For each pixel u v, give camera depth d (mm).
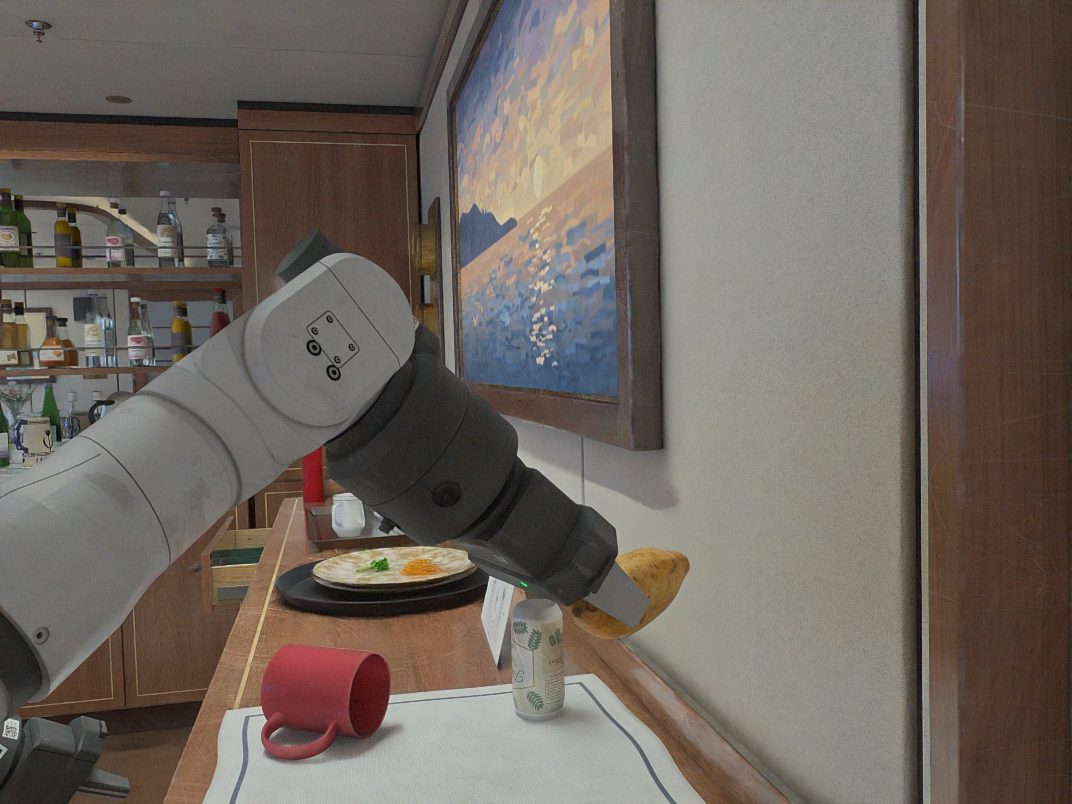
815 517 618
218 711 943
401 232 3165
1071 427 398
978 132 381
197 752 843
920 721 526
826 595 608
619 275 908
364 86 2932
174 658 3059
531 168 1353
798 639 647
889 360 529
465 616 1273
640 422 892
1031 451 393
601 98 997
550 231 1251
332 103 3111
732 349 737
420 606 1297
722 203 745
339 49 2586
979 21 379
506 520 498
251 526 3179
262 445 386
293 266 480
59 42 2477
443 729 879
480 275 1854
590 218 1056
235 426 381
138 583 345
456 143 2119
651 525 945
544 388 1322
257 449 386
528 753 820
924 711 509
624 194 884
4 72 2710
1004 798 398
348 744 850
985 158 382
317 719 842
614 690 972
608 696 953
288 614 1308
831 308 588
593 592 505
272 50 2580
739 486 733
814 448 616
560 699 902
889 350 528
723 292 750
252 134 3042
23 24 2345
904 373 518
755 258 691
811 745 635
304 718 847
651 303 889
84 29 2389
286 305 401
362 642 1165
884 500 539
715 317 767
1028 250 389
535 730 871
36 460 3164
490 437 491
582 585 506
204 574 1949
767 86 662
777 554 674
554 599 520
